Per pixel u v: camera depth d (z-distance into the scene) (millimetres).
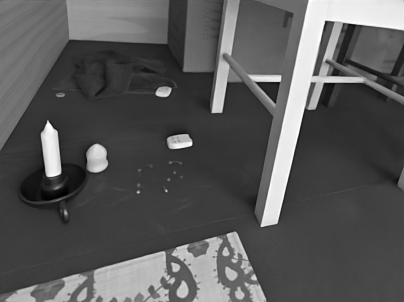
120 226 466
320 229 526
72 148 630
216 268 424
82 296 362
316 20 396
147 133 731
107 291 372
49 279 375
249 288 403
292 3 447
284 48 1230
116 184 551
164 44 1581
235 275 418
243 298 389
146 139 706
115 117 780
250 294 396
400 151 856
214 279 408
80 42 1369
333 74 1053
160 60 1294
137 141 692
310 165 713
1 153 580
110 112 800
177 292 384
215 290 393
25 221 448
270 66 1236
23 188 473
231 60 753
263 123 885
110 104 844
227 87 1122
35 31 840
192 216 508
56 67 1039
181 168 625
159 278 397
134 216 488
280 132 448
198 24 1156
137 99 902
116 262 410
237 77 1187
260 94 562
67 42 1390
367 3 429
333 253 482
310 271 444
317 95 1028
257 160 697
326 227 533
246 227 504
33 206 446
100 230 453
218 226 496
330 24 924
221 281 406
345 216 567
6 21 628
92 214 479
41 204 444
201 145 719
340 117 1023
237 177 626
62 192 485
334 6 409
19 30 708
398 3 452
